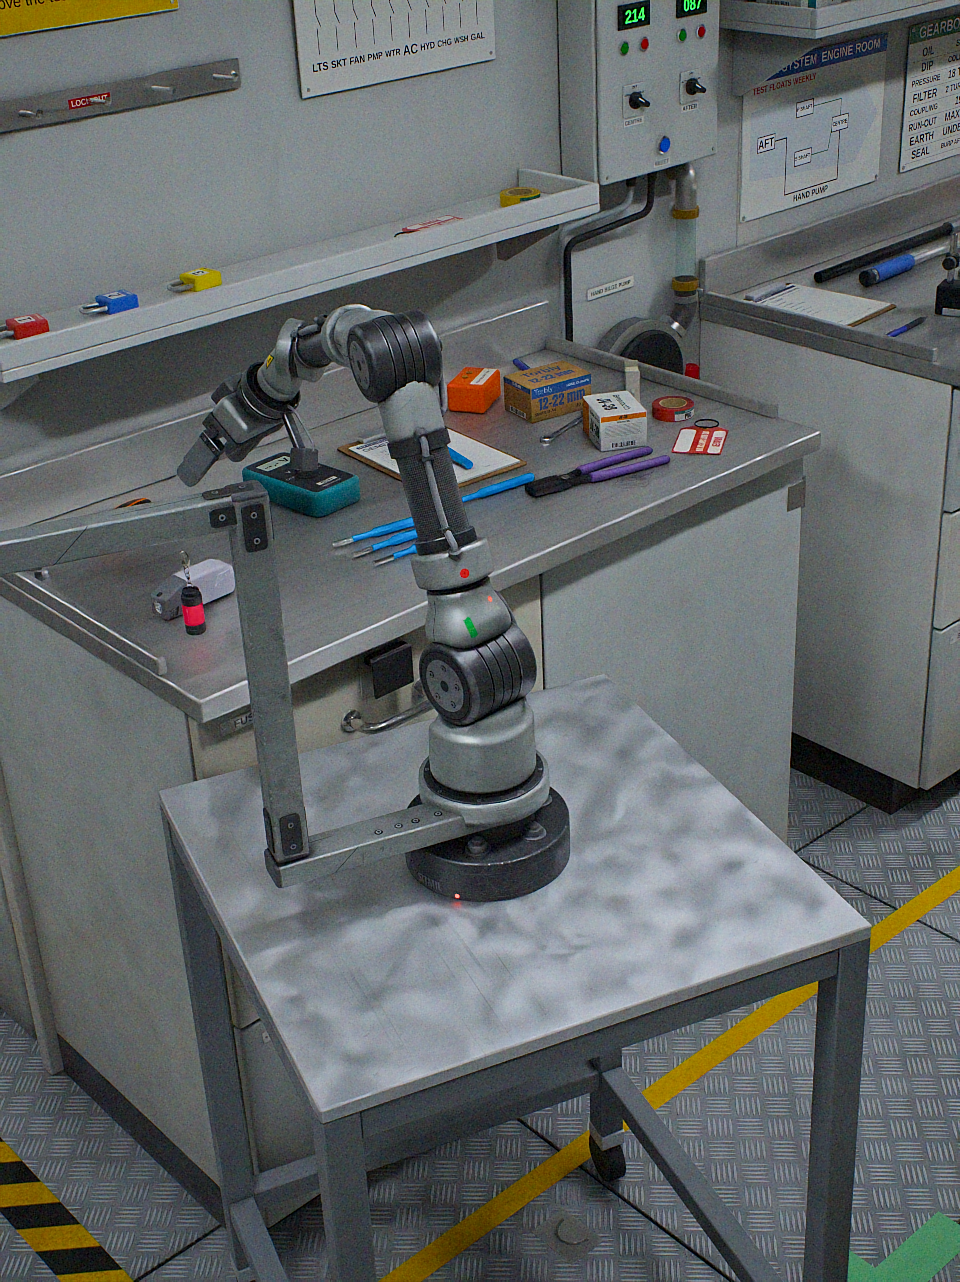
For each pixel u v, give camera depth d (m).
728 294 3.149
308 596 2.103
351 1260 1.558
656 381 2.704
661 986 1.589
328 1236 1.565
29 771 2.362
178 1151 2.441
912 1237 2.341
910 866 3.074
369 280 2.605
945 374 2.778
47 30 2.144
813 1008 2.754
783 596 2.617
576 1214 2.402
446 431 1.626
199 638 2.019
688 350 3.151
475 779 1.683
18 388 2.171
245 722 1.974
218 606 2.090
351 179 2.523
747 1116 2.552
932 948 2.872
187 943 1.981
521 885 1.712
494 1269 2.324
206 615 2.071
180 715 1.944
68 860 2.369
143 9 2.208
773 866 1.744
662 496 2.320
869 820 3.204
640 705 2.466
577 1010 1.565
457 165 2.648
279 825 1.612
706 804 1.847
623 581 2.350
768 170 3.128
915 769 3.129
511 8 2.619
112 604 2.108
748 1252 2.068
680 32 2.738
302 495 2.304
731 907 1.688
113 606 2.103
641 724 1.998
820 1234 1.835
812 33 2.768
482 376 2.635
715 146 2.884
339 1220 1.531
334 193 2.511
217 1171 2.353
